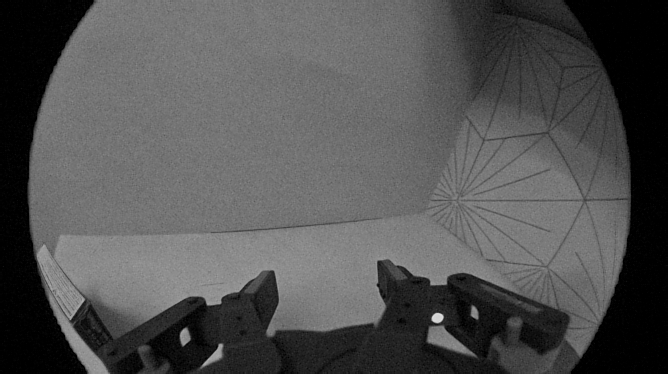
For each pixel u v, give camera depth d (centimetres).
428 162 43.6
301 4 19.1
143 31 13.0
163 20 13.5
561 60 23.0
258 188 27.8
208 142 22.0
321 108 26.8
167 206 22.5
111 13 9.5
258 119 23.6
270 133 25.2
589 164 21.9
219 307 8.8
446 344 20.4
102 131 15.0
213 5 15.2
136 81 15.1
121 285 15.3
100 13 8.3
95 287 13.3
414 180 44.0
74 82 10.4
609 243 16.8
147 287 16.8
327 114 27.6
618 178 15.3
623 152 12.9
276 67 21.7
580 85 20.7
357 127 30.8
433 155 43.4
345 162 32.8
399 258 33.6
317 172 31.2
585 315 18.1
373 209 41.6
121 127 16.1
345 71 25.7
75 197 15.2
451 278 8.5
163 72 16.2
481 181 41.0
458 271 33.9
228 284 21.2
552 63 25.0
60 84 8.9
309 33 21.3
